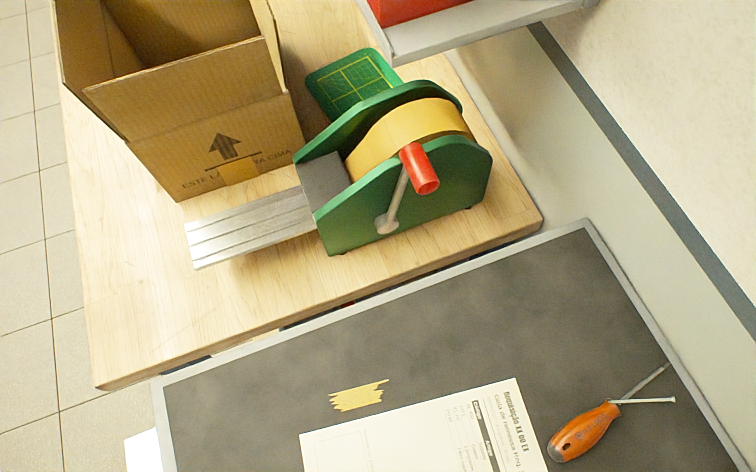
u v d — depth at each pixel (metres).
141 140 0.587
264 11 0.562
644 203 0.463
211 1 0.759
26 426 1.457
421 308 0.518
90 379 1.508
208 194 0.714
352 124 0.574
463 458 0.454
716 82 0.343
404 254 0.658
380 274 0.647
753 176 0.341
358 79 0.791
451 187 0.609
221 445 0.469
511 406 0.471
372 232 0.636
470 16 0.408
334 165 0.594
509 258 0.538
